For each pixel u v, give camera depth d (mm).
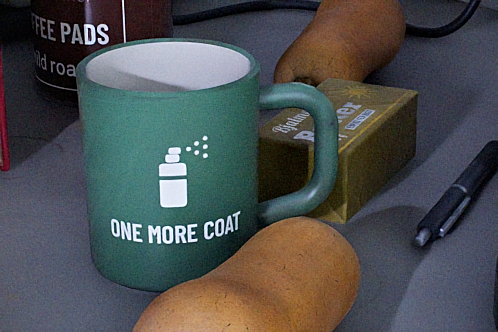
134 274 589
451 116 797
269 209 617
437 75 866
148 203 573
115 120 564
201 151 567
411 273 610
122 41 800
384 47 831
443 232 637
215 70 623
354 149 651
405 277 606
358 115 689
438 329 563
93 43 797
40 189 702
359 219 664
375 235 647
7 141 717
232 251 594
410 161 733
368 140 667
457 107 811
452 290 595
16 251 635
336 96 716
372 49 813
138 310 580
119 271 593
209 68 624
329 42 779
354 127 674
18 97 835
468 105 814
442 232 637
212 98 560
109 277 600
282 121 682
